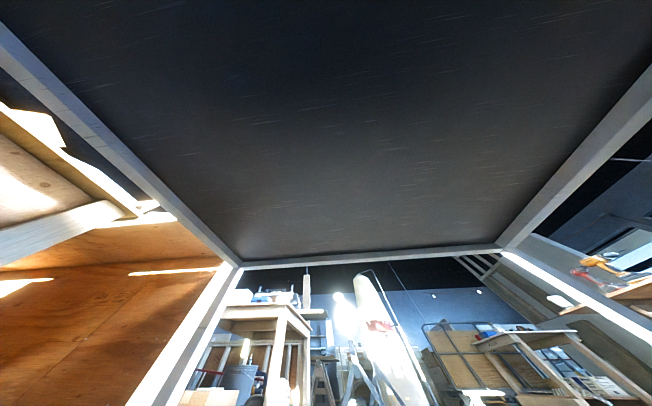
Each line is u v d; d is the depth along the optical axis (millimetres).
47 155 425
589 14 283
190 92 361
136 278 871
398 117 393
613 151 408
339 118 395
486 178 506
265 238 718
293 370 2589
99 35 303
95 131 385
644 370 1909
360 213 611
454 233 689
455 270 7220
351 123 402
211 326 573
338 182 519
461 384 2242
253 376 1181
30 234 377
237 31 298
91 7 280
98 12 284
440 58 322
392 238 714
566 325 2581
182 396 842
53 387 475
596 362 1561
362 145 439
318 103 374
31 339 623
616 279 2078
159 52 318
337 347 5082
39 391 471
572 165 456
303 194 552
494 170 488
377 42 307
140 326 616
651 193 2799
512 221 637
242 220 640
